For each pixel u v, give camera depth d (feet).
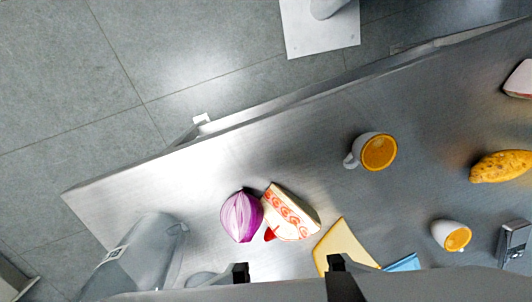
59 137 3.359
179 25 3.102
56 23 2.869
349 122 1.047
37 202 3.655
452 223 1.280
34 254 3.979
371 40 3.620
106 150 3.542
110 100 3.295
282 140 1.023
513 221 1.521
